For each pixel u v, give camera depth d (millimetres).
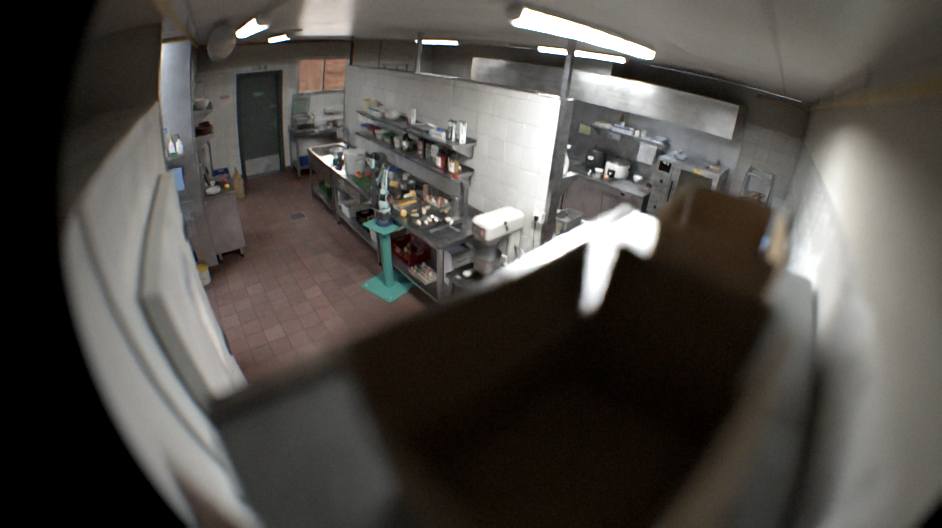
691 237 676
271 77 5338
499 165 3359
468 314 350
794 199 3005
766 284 614
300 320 2803
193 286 908
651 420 499
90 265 195
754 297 389
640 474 399
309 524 228
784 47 953
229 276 2979
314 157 4787
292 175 5983
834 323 658
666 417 479
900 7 299
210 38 1278
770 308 376
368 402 269
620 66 5192
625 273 501
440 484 348
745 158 4721
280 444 320
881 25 403
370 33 4177
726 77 3646
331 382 461
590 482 384
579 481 385
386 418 287
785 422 488
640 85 4434
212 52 1322
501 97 3180
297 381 424
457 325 341
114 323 232
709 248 661
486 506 330
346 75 5095
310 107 6183
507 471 388
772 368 283
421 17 1994
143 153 675
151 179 770
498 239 3019
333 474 314
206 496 239
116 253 327
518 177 3252
